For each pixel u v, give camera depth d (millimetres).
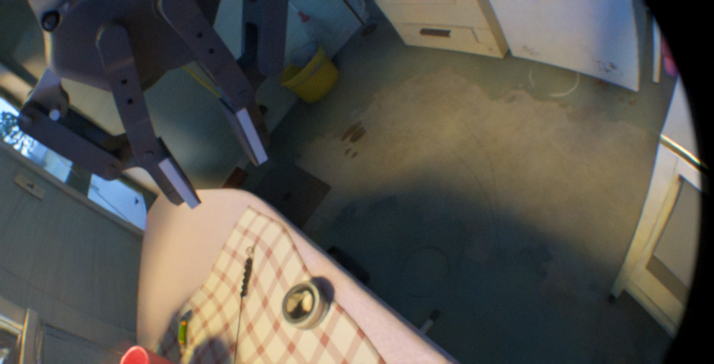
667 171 253
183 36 115
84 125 125
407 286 1245
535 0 949
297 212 1834
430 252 1252
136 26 105
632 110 872
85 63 100
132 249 978
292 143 2204
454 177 1337
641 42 751
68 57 94
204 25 117
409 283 1246
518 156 1180
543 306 880
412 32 1730
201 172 2295
